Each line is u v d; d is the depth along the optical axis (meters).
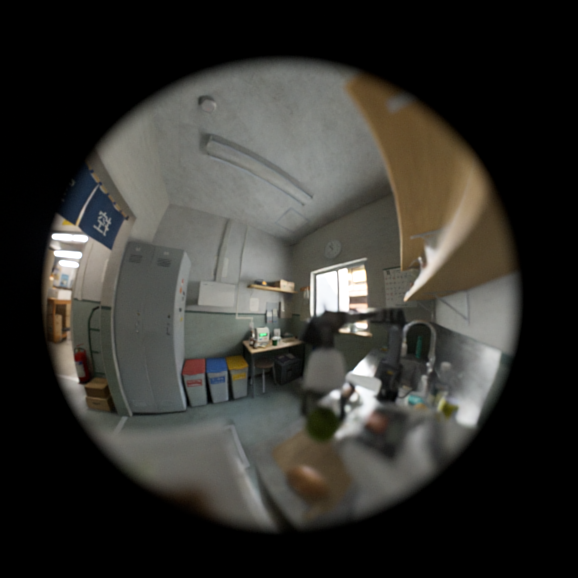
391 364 0.296
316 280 1.825
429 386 0.235
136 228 0.546
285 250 2.172
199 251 1.263
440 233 0.073
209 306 1.325
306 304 1.772
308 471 0.086
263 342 1.508
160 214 0.852
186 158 0.493
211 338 1.299
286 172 0.816
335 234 1.457
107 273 0.371
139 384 0.451
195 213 1.195
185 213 1.107
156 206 0.714
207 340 1.264
